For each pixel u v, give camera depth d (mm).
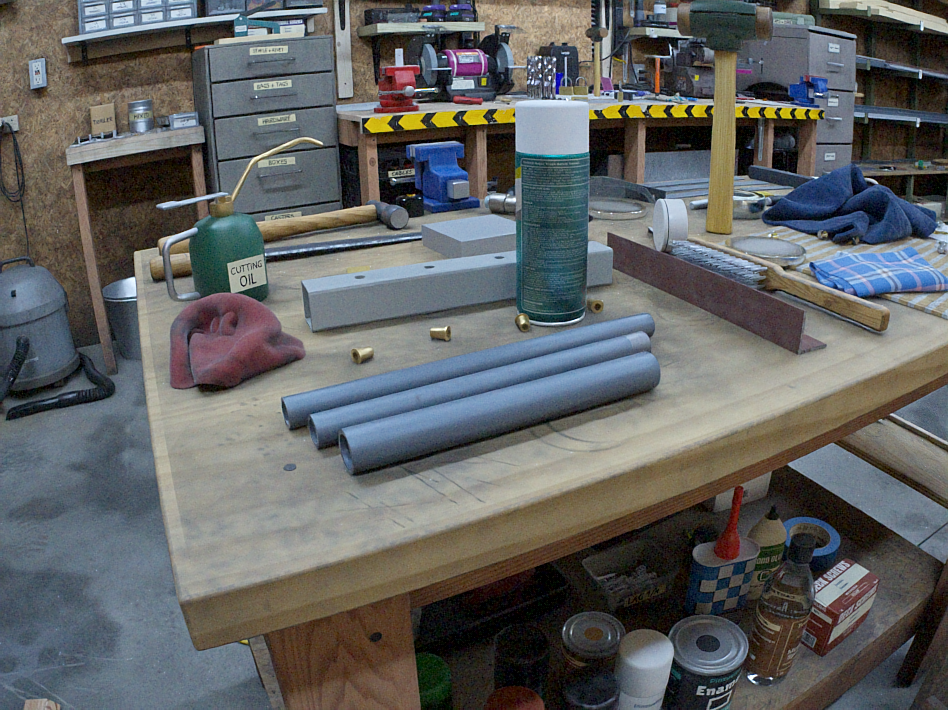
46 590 1393
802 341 560
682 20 823
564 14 3214
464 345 580
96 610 1350
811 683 885
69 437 2057
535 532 387
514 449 428
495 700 688
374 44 2893
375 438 400
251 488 393
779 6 3794
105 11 2349
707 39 820
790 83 3142
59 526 1623
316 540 349
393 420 411
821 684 896
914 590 1028
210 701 1150
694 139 3575
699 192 1174
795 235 893
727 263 730
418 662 742
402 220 958
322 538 351
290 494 388
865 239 858
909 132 4742
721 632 856
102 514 1683
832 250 825
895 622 968
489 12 3053
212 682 1194
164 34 2480
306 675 404
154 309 691
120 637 1283
